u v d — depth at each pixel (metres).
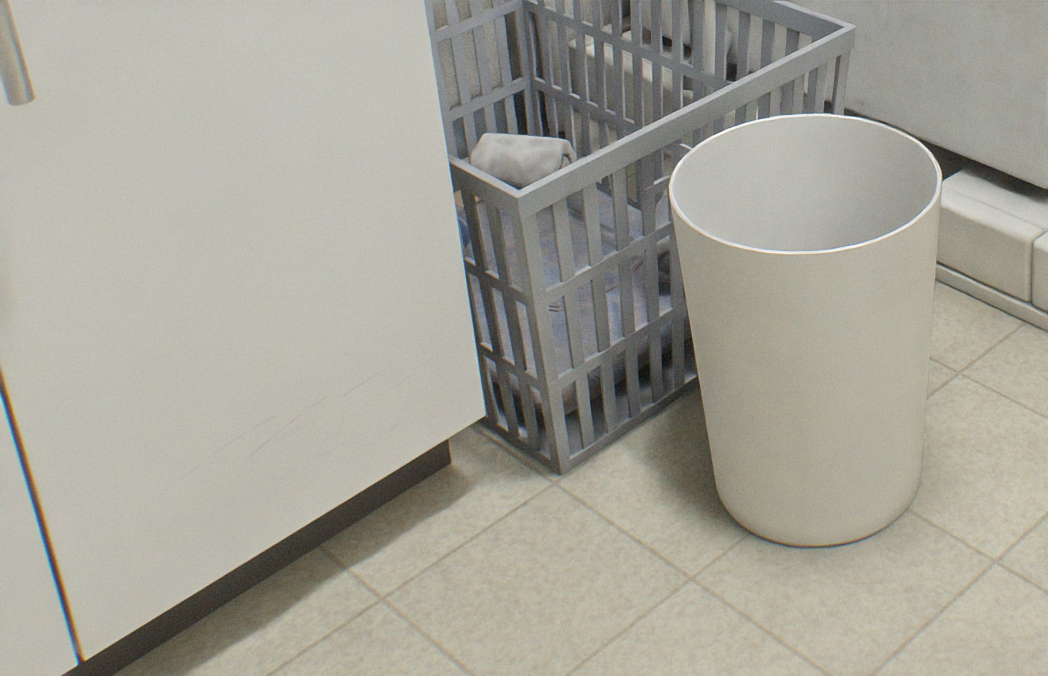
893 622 1.118
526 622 1.130
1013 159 1.432
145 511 1.020
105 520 1.001
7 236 0.907
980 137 1.451
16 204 0.906
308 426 1.094
